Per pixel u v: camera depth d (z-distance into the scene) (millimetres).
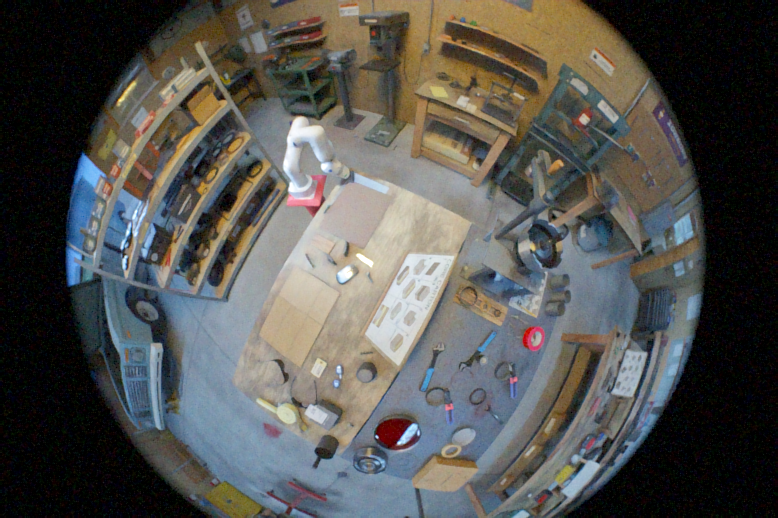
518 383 767
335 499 1002
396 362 608
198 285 1280
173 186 900
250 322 1678
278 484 1010
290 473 1127
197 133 749
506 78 1132
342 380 808
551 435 940
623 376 555
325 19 1069
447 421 710
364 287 929
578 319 1603
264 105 2662
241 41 1300
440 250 972
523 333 845
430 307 642
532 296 896
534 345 782
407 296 775
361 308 903
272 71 1632
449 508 883
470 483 1064
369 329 848
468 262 948
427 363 828
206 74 501
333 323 884
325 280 939
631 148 604
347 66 1540
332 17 1039
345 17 1033
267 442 1268
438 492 1051
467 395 772
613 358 695
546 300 886
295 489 1014
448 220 1015
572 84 585
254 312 1708
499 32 722
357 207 1035
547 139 1156
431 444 692
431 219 1017
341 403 773
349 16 1016
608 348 799
